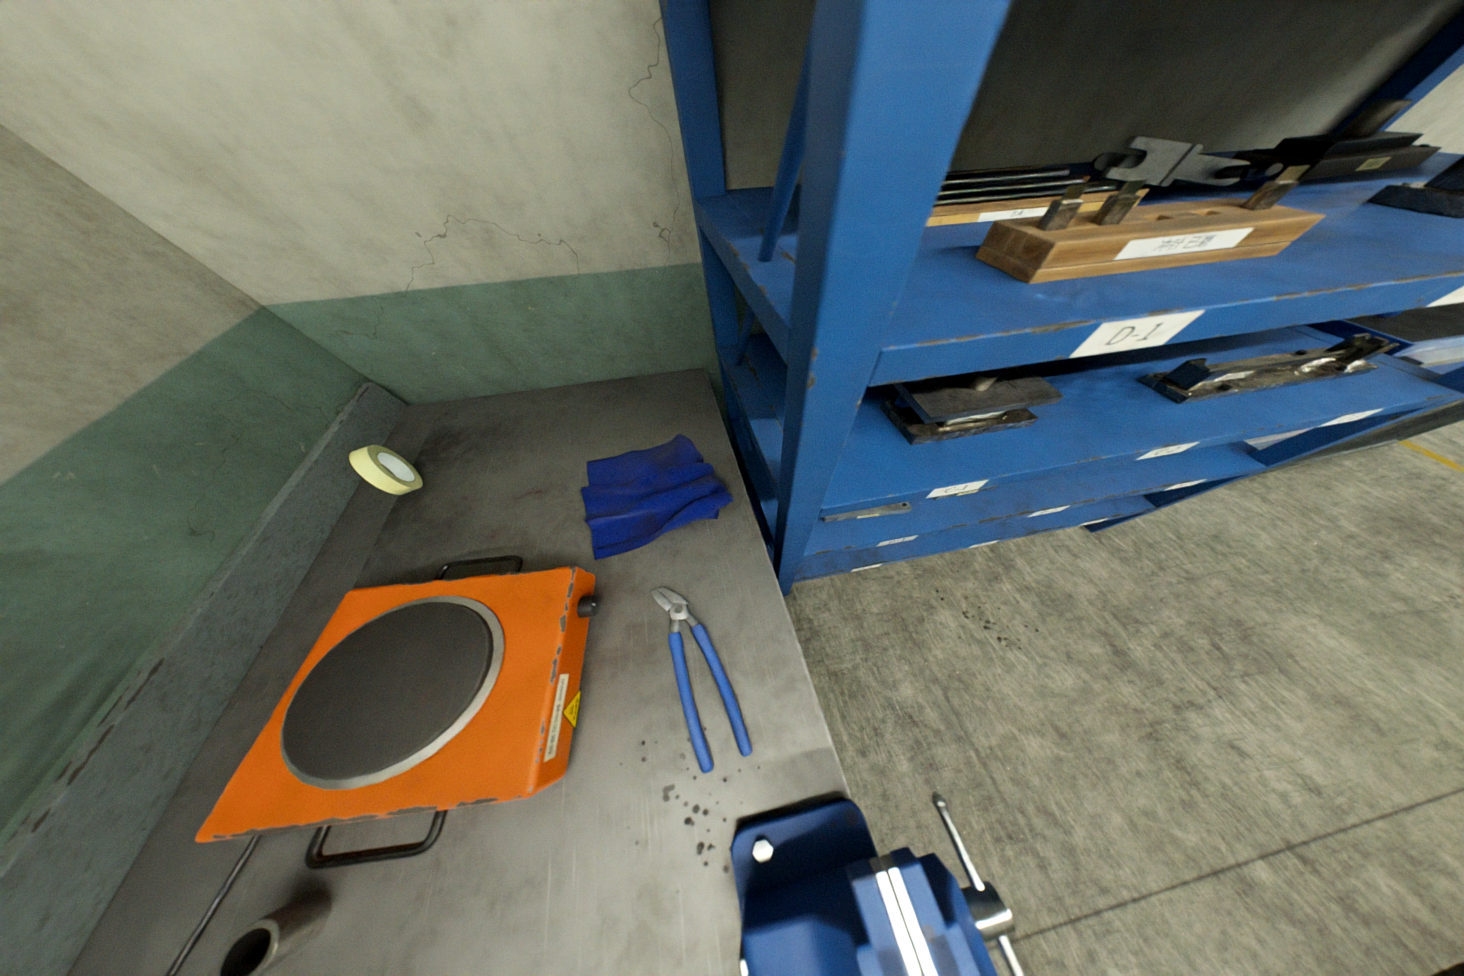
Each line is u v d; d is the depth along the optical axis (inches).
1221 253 12.95
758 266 14.28
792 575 37.76
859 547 32.00
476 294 26.53
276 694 17.57
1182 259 12.84
